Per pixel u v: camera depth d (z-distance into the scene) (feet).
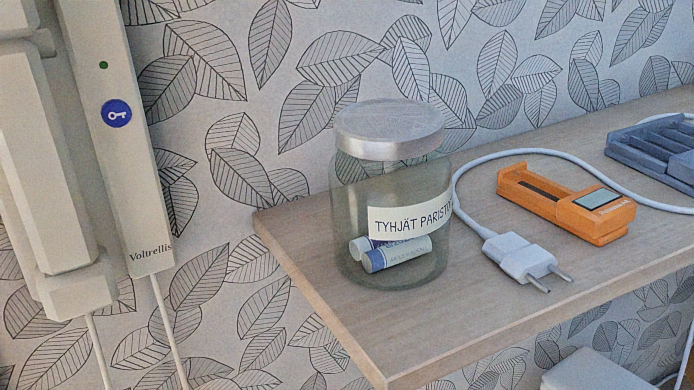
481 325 1.205
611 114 2.077
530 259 1.310
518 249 1.350
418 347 1.161
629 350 2.916
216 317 1.719
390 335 1.193
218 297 1.695
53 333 1.510
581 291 1.280
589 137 1.929
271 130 1.563
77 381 1.595
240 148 1.543
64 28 1.168
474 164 1.787
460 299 1.276
